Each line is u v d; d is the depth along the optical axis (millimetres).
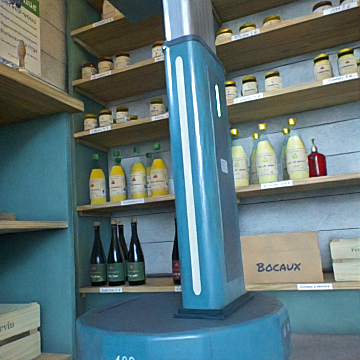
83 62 2154
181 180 847
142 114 2211
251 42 1708
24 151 1260
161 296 1111
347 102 1749
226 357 684
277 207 1842
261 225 1863
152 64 1852
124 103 2280
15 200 1251
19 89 1017
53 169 1201
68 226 1153
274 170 1583
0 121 1263
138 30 2072
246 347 701
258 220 1872
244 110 1748
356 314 1394
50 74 1954
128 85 2086
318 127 1807
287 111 1816
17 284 1207
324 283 1423
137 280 1771
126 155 2223
